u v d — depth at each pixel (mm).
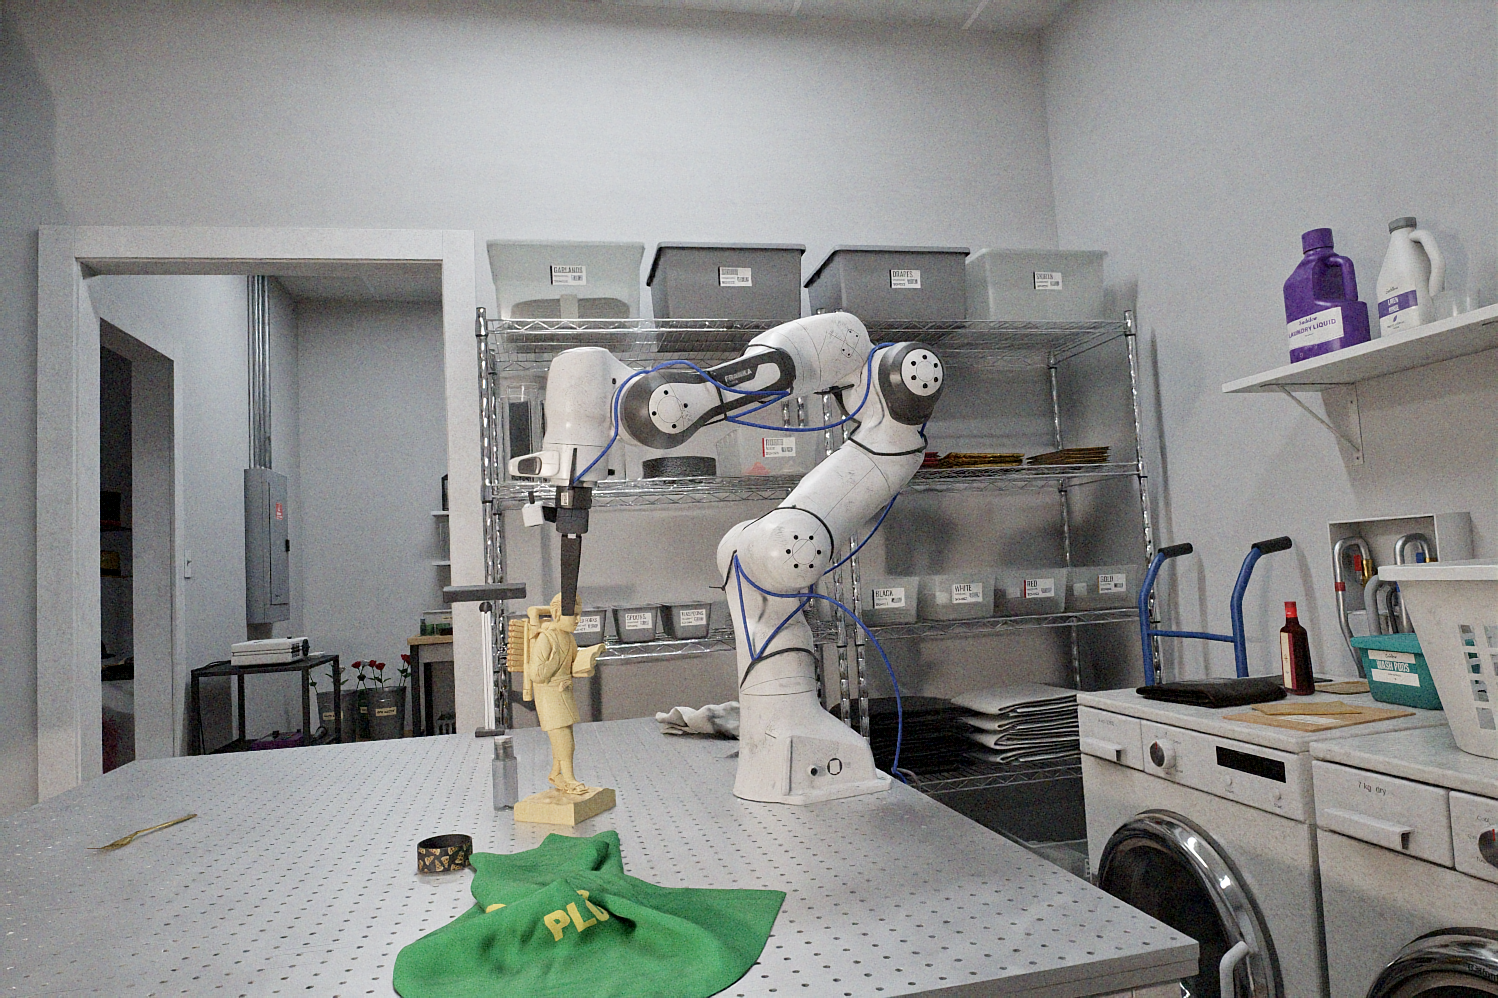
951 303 2619
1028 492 3062
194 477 3896
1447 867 1141
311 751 1847
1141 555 2787
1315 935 1344
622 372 1262
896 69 3094
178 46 2637
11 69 2541
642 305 2851
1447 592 1186
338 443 5659
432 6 2796
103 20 2601
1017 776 2971
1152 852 1674
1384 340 1652
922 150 3088
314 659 4074
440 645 5138
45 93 2554
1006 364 3085
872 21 3088
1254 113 2268
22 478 2465
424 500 5735
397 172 2734
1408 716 1479
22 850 1188
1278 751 1401
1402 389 1905
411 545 5697
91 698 2511
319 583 5571
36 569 2454
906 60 3105
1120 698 1844
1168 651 2679
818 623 2782
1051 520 3071
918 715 2519
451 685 5676
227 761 1779
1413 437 1884
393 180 2730
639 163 2887
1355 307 1838
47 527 2452
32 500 2465
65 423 2481
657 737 1802
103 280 3128
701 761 1549
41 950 835
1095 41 2900
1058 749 2601
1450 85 1768
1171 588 2656
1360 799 1253
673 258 2459
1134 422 2644
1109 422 2920
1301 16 2111
